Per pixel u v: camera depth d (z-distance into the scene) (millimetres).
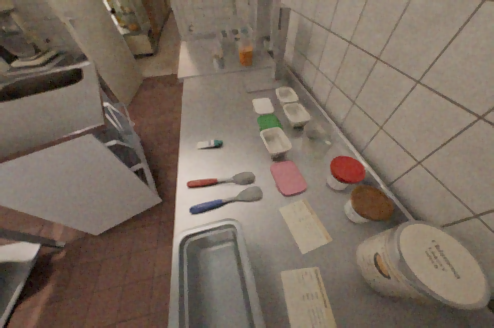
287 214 533
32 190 858
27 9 2089
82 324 1023
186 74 1162
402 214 476
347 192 578
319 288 416
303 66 919
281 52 930
